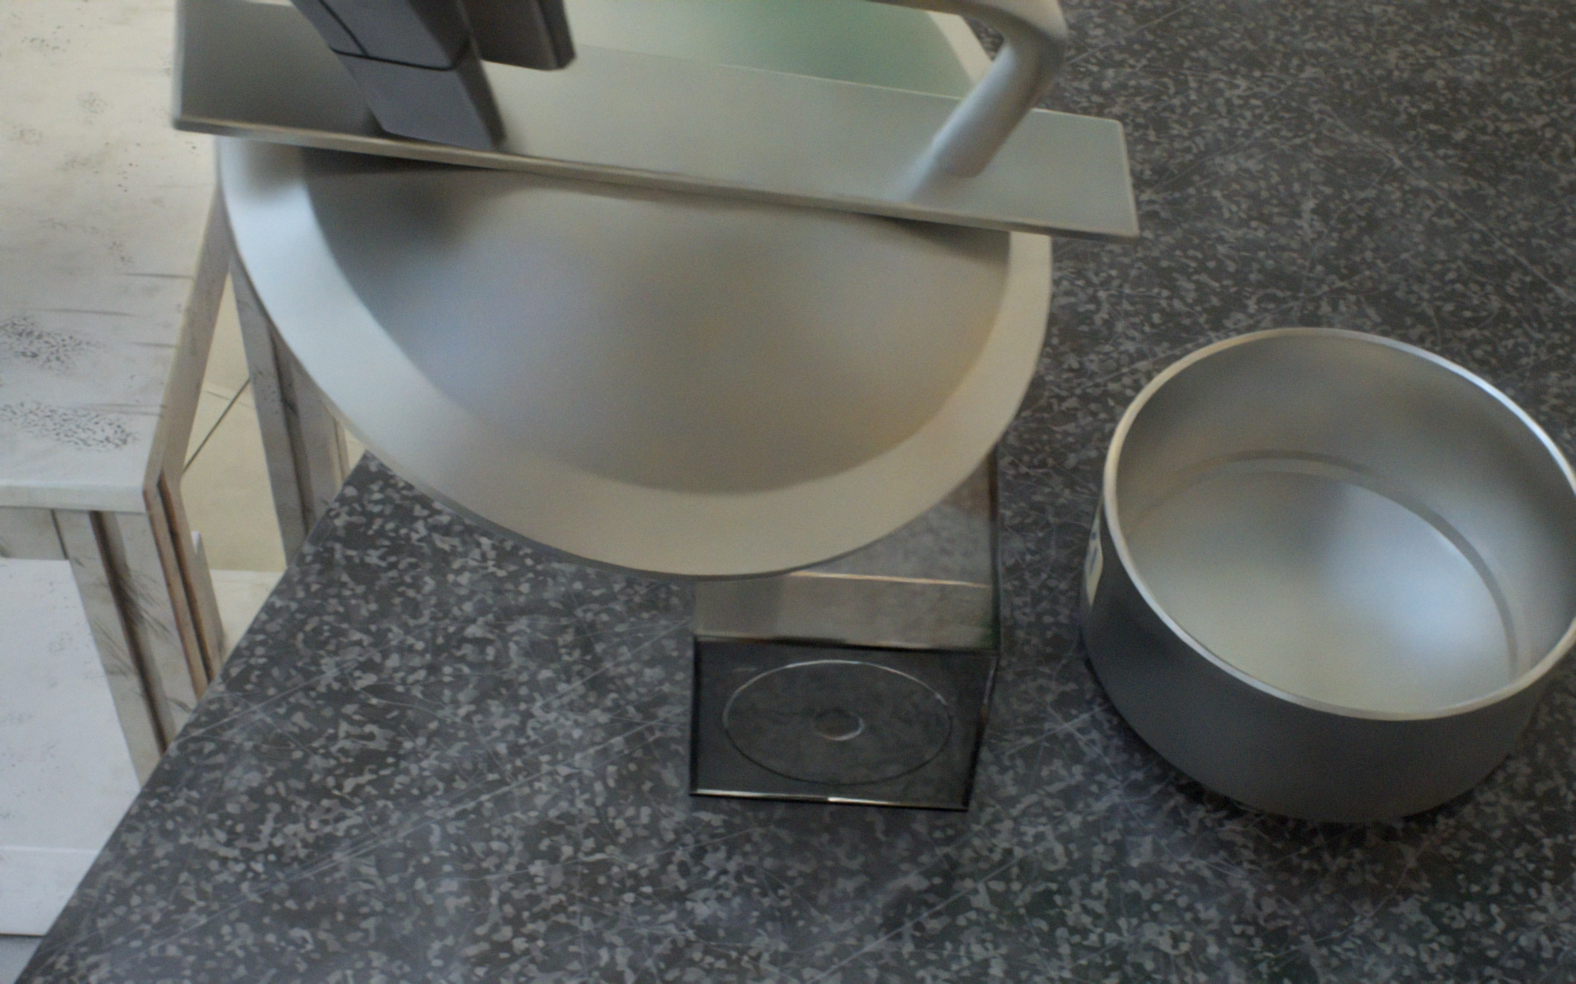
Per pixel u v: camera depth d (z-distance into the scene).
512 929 0.613
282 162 0.342
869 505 0.356
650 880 0.624
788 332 0.354
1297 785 0.626
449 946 0.609
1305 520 0.705
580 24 0.362
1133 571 0.620
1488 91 0.834
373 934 0.610
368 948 0.607
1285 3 0.859
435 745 0.647
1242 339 0.674
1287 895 0.629
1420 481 0.705
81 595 0.981
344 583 0.679
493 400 0.336
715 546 0.345
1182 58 0.837
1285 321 0.760
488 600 0.678
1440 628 0.683
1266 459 0.713
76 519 0.940
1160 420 0.676
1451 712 0.597
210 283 1.034
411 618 0.672
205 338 1.029
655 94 0.357
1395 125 0.821
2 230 1.007
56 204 1.018
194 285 0.994
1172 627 0.610
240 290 1.261
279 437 1.357
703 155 0.355
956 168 0.369
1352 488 0.714
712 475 0.344
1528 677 0.605
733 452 0.346
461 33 0.312
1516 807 0.649
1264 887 0.631
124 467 0.930
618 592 0.681
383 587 0.679
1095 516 0.707
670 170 0.352
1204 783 0.643
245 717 0.649
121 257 1.000
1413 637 0.680
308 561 0.683
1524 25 0.858
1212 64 0.836
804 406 0.353
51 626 1.352
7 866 1.277
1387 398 0.690
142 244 1.006
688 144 0.355
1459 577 0.695
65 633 1.349
